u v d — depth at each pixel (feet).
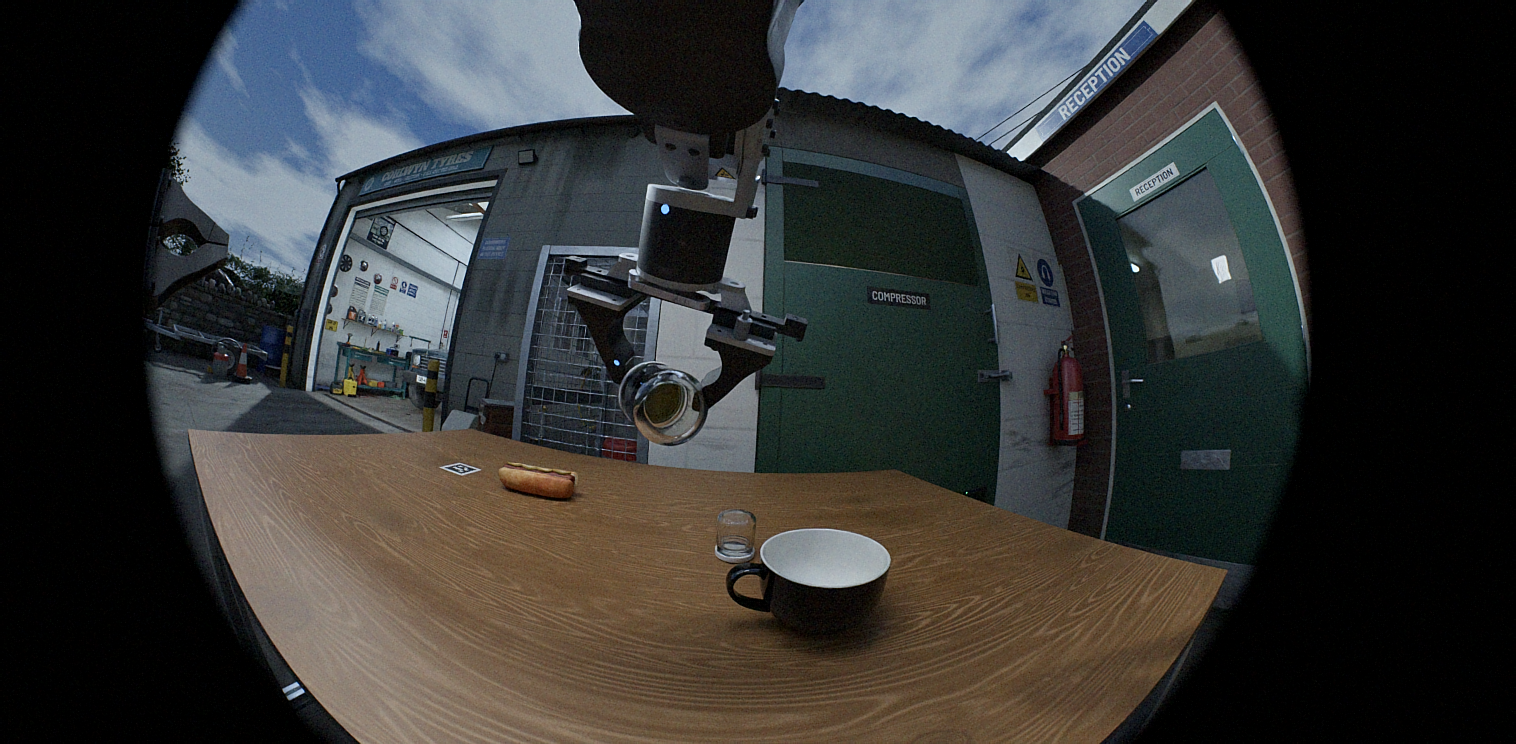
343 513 0.546
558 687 0.347
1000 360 3.574
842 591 0.573
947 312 3.676
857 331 3.550
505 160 10.099
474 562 0.708
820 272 3.692
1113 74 1.763
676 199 0.513
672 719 0.326
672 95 0.295
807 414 3.312
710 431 3.234
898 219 3.967
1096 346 3.203
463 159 10.008
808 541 0.935
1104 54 1.752
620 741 0.247
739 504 1.841
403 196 10.080
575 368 8.497
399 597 0.382
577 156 10.174
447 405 7.904
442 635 0.349
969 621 0.525
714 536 1.341
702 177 0.499
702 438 3.213
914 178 4.158
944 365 3.509
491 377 8.257
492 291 8.871
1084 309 3.498
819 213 3.869
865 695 0.368
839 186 4.021
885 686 0.382
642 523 1.409
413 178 9.776
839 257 3.759
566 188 9.831
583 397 5.421
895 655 0.481
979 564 0.819
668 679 0.446
